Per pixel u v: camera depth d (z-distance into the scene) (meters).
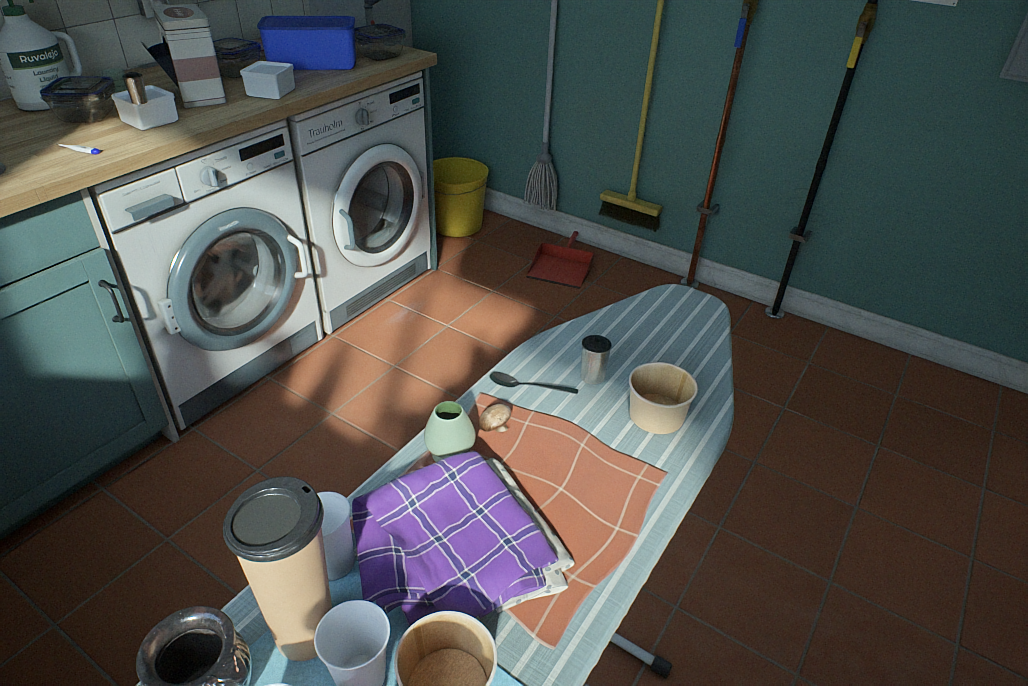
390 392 2.383
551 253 3.132
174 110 1.860
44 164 1.638
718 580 1.833
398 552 0.797
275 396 2.350
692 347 1.172
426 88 2.546
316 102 2.107
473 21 3.023
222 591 1.765
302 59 2.253
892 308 2.614
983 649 1.701
